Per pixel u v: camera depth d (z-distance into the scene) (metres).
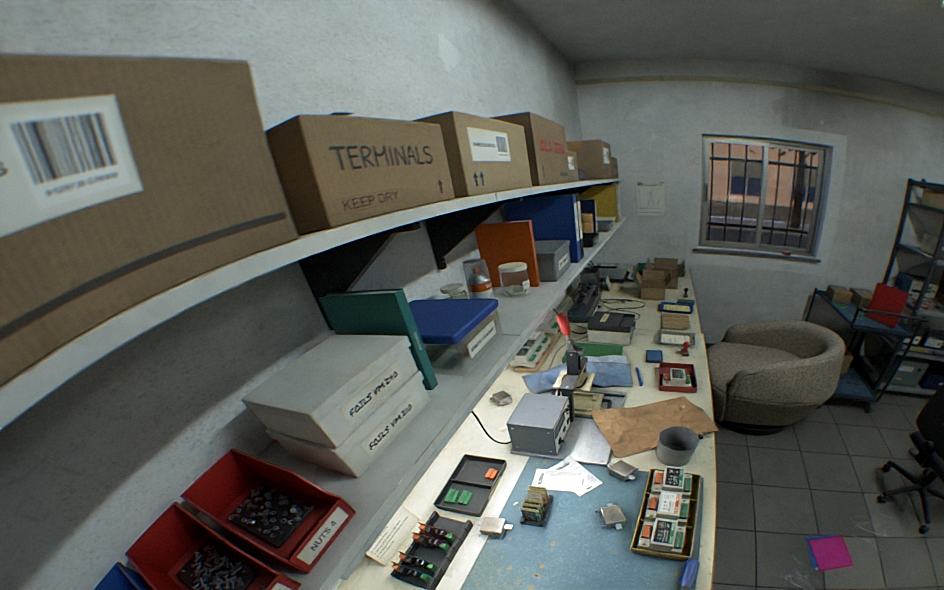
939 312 1.606
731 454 1.953
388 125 0.316
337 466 0.437
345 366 0.437
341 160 0.278
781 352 2.091
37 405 0.189
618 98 1.769
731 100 1.558
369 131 0.295
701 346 1.415
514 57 0.968
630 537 0.733
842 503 1.518
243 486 0.420
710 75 1.466
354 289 0.652
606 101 1.806
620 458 0.945
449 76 0.697
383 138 0.317
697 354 1.364
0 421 0.073
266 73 0.304
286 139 0.232
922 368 1.933
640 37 1.151
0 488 0.141
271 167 0.209
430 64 0.613
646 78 1.598
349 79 0.446
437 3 0.508
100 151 0.090
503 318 0.842
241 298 0.435
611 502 0.822
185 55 0.185
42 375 0.094
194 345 0.380
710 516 0.750
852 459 1.752
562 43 1.268
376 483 0.431
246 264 0.209
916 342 1.874
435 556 0.727
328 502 0.396
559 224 1.146
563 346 1.509
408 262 0.788
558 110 1.537
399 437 0.506
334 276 0.514
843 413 2.101
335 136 0.259
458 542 0.738
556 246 1.059
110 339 0.131
